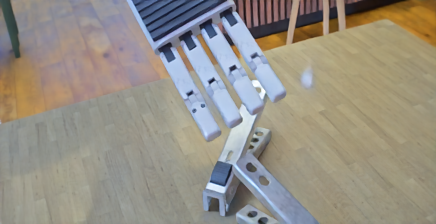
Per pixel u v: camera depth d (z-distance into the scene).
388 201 0.460
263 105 0.377
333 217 0.450
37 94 2.303
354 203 0.463
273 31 2.634
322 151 0.534
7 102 2.262
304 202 0.471
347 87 0.639
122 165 0.541
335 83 0.650
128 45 2.670
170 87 0.675
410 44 0.726
